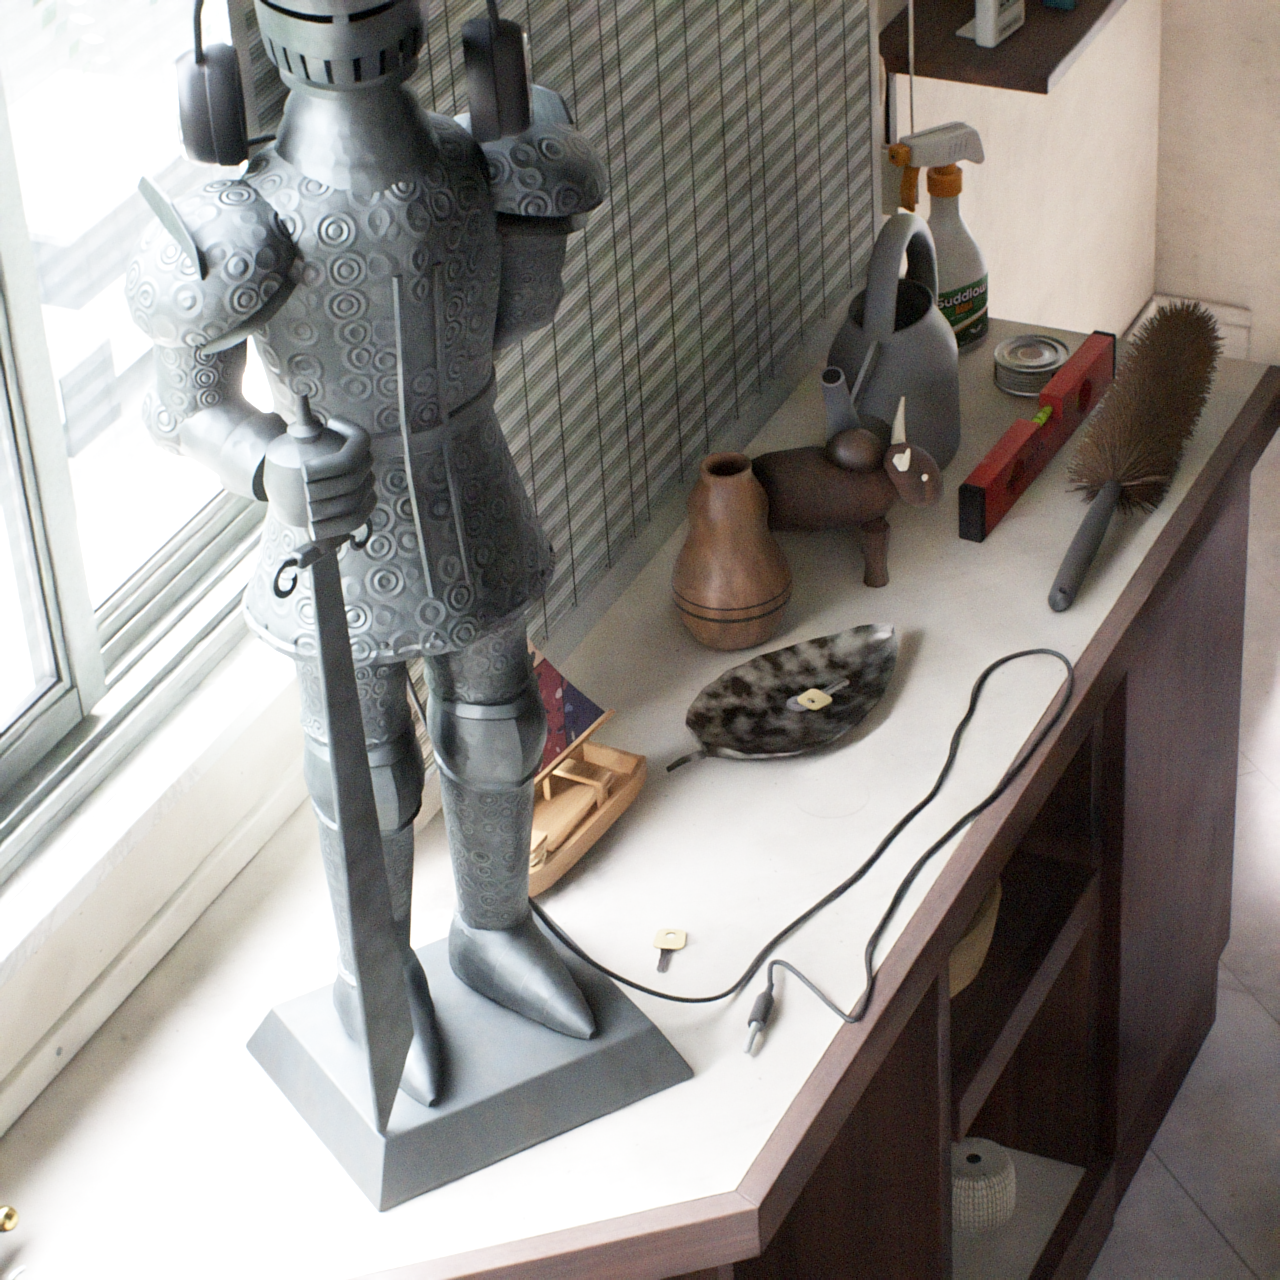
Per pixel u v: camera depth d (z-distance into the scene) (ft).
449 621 7.387
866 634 9.581
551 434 9.138
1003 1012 9.911
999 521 10.105
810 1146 8.077
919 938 8.583
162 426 7.064
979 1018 9.897
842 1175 9.834
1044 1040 10.889
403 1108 7.956
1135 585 9.805
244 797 8.931
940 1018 9.373
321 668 7.190
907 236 10.106
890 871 8.809
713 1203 7.857
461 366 7.192
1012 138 13.444
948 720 9.327
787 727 9.318
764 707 9.399
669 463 9.868
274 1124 8.156
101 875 8.258
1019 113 13.460
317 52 6.670
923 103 12.493
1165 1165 11.523
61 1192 8.005
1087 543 9.832
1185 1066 11.826
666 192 9.481
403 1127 7.904
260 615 7.463
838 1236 9.974
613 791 9.079
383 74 6.857
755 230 10.097
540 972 8.128
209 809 8.781
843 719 9.306
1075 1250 10.907
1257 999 12.180
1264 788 13.170
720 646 9.618
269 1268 7.766
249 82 7.662
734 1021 8.368
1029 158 13.675
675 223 9.577
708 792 9.122
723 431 10.200
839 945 8.580
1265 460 15.077
